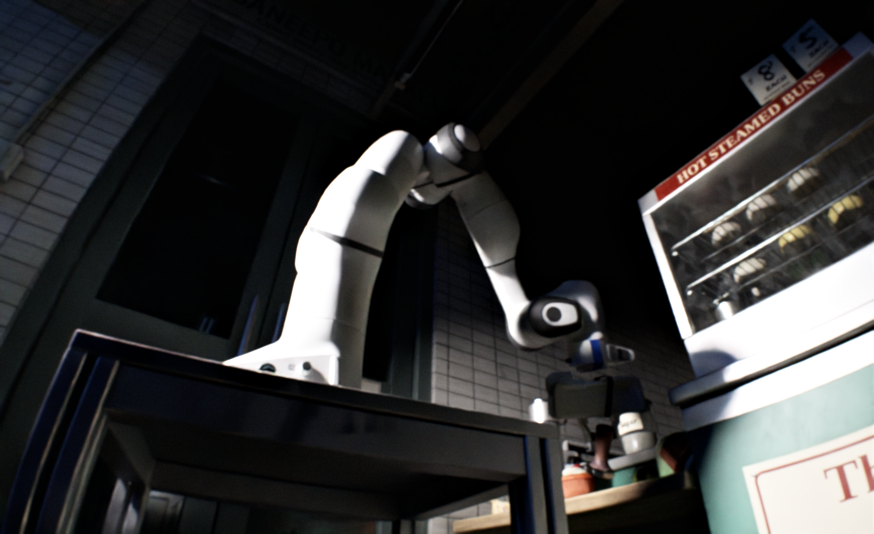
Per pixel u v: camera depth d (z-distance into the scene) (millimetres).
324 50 1877
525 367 1616
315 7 2058
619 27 2690
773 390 644
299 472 598
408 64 1513
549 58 1575
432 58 2442
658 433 1870
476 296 1661
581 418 873
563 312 892
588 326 907
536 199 2286
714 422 707
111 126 1174
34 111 1059
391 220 670
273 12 1818
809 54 829
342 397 384
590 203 2626
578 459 1448
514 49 1762
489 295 1705
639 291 2417
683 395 749
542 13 1643
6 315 825
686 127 3037
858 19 1558
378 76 2004
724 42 2712
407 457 381
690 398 739
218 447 513
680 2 2537
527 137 2600
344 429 372
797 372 622
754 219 879
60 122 1090
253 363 506
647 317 2322
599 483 1180
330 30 1983
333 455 373
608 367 1902
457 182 933
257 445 357
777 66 892
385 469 567
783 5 2474
